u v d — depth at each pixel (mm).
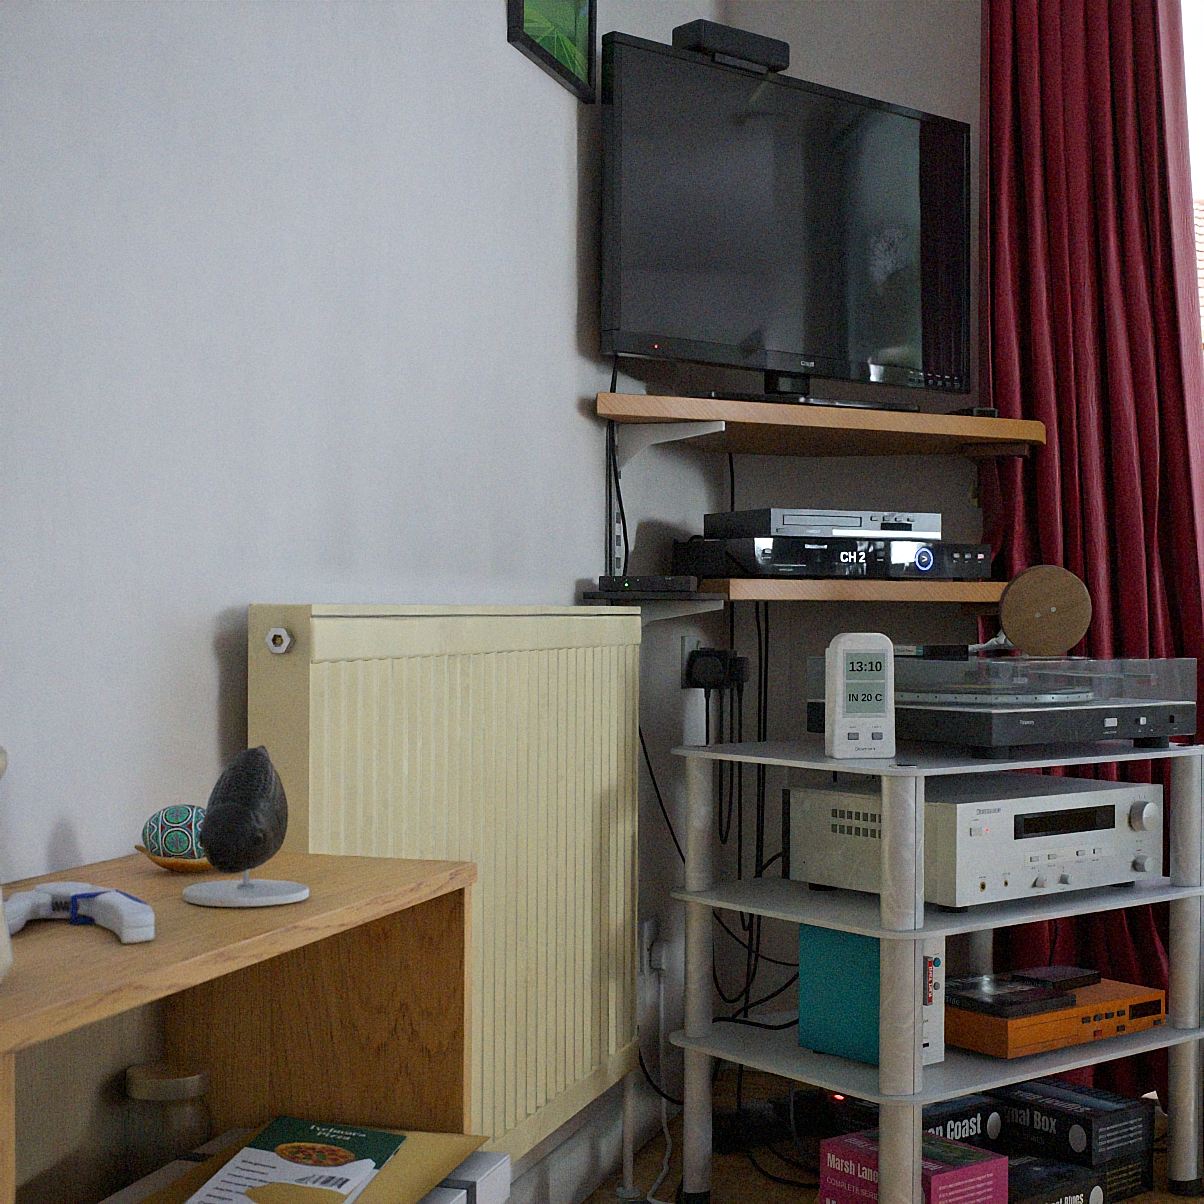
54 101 1383
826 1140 2389
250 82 1666
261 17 1684
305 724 1597
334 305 1829
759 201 2679
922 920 2218
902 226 2874
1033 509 3049
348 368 1859
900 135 2872
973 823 2311
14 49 1335
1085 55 2927
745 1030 2539
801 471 3242
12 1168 886
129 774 1484
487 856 1991
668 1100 2650
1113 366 2915
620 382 2713
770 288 2693
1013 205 2976
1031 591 2568
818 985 2398
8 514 1333
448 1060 1431
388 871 1389
